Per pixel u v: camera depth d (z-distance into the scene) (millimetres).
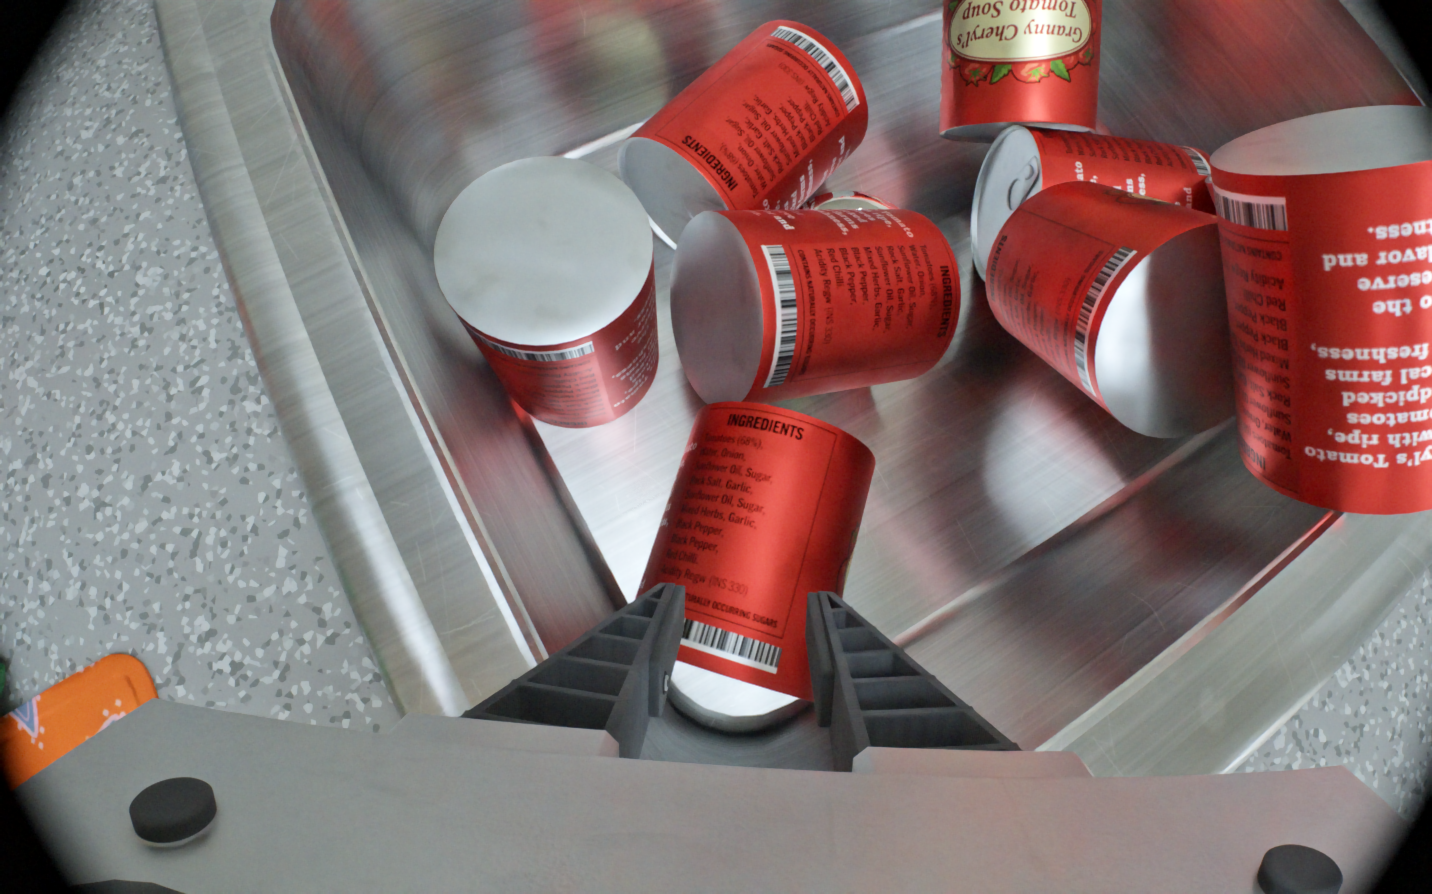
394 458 182
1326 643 182
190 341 189
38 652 162
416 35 297
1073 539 359
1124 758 172
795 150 337
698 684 334
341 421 184
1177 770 171
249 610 170
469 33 311
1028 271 300
